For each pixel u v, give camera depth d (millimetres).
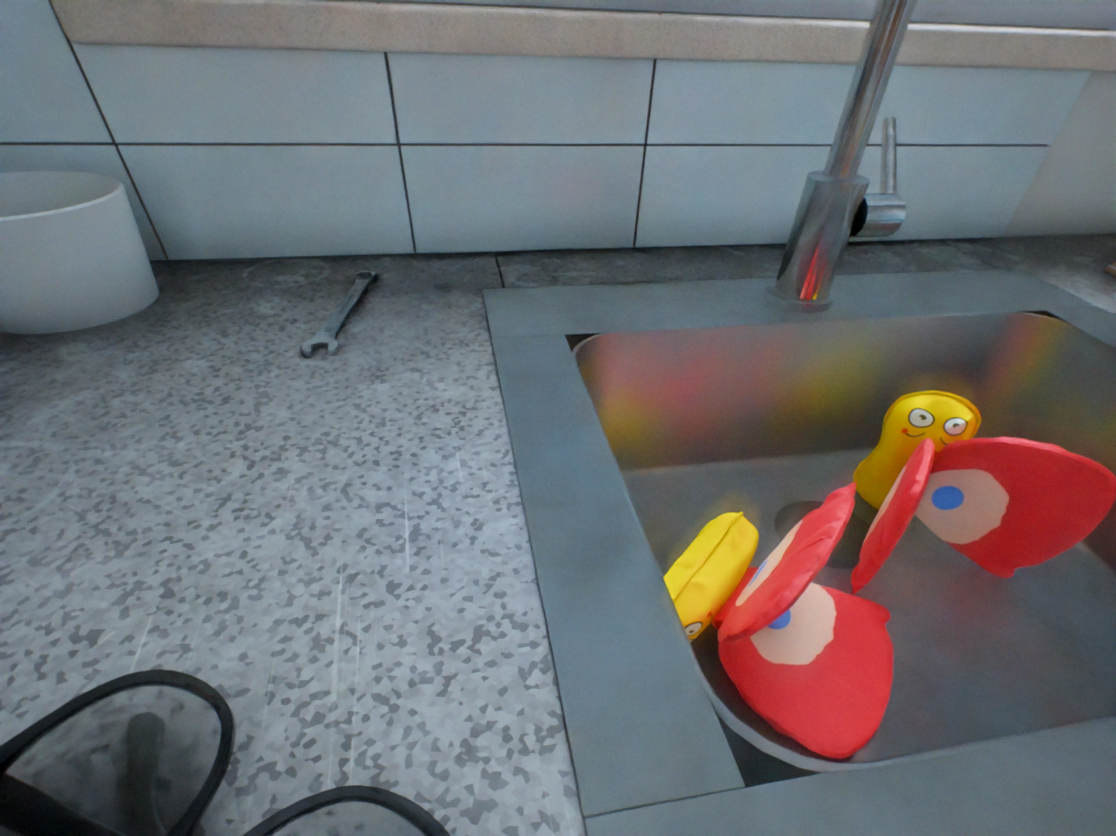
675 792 187
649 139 515
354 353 403
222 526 272
